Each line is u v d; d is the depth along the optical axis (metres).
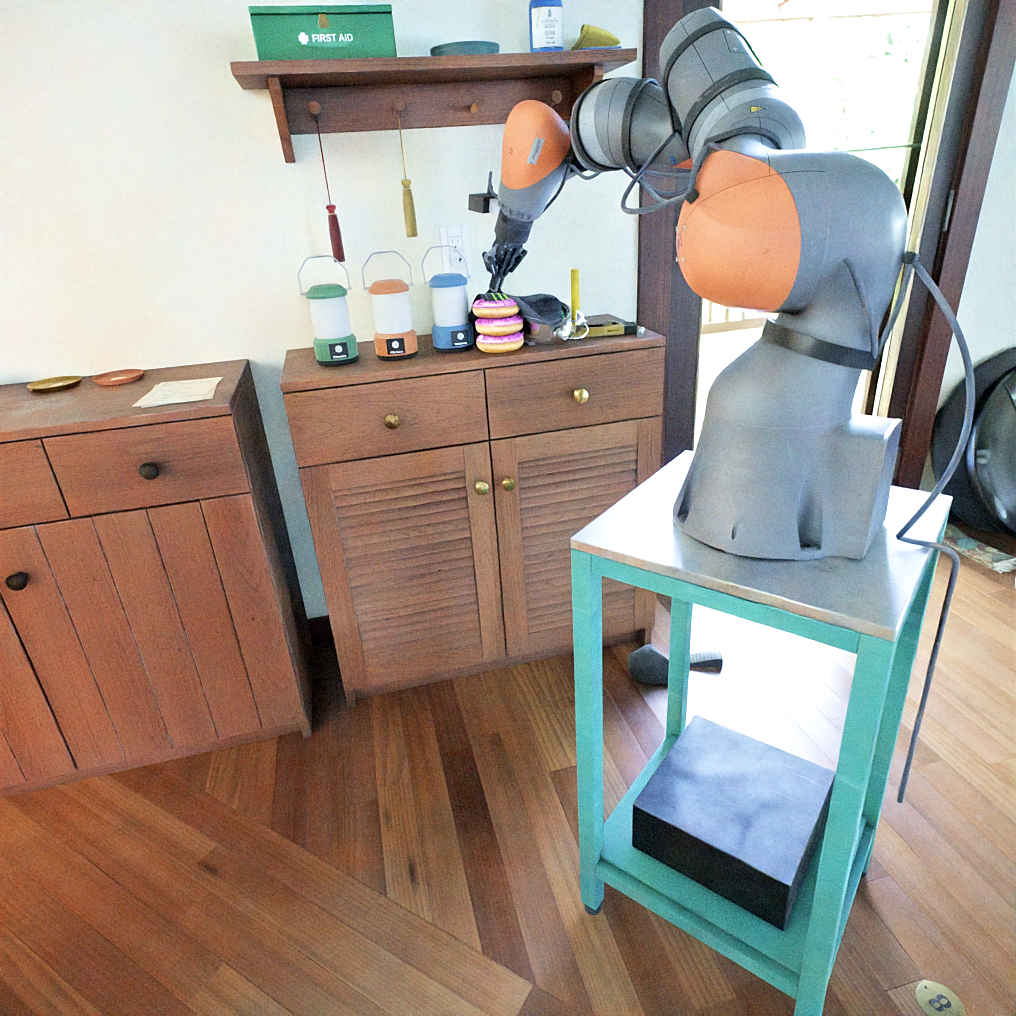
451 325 1.507
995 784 1.438
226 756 1.645
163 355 1.621
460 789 1.507
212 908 1.299
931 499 0.810
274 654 1.541
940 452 2.216
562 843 1.370
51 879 1.382
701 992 1.113
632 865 1.154
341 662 1.678
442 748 1.619
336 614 1.621
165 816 1.499
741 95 0.886
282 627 1.519
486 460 1.555
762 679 1.765
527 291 1.764
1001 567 2.144
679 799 1.144
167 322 1.595
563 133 1.301
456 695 1.783
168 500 1.347
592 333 1.583
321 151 1.487
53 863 1.415
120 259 1.524
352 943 1.220
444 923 1.240
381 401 1.443
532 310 1.473
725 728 1.281
